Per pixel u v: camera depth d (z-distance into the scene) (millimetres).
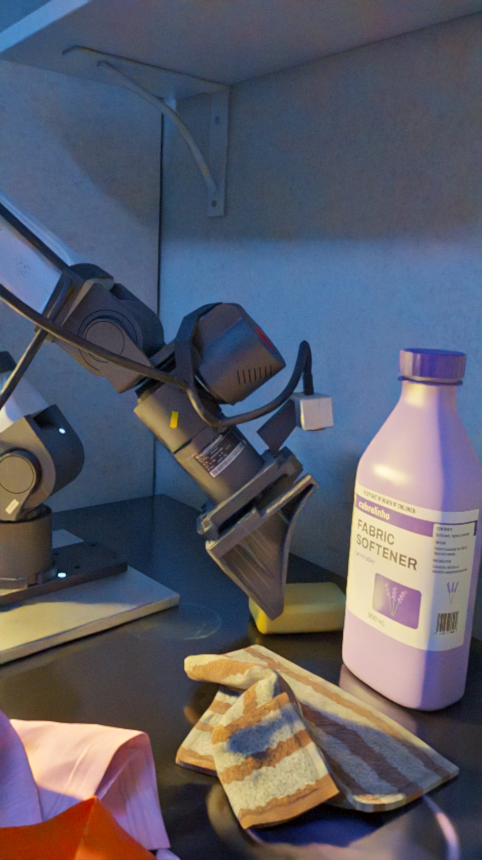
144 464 976
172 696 500
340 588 693
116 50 690
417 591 479
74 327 555
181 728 465
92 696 496
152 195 909
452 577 472
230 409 848
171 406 560
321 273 713
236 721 411
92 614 591
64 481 608
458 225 588
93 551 700
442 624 478
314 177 709
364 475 511
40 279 559
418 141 611
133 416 951
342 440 711
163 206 920
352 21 587
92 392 906
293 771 393
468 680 539
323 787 383
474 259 580
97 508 899
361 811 399
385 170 641
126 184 883
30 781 377
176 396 561
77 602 611
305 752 395
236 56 691
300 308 741
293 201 735
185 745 440
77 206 849
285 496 554
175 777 419
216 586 685
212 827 382
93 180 855
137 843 335
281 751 400
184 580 695
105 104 847
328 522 737
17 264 562
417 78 607
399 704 504
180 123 777
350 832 383
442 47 585
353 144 667
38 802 370
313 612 592
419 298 625
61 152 825
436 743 462
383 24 590
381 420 670
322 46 651
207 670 488
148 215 910
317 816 393
